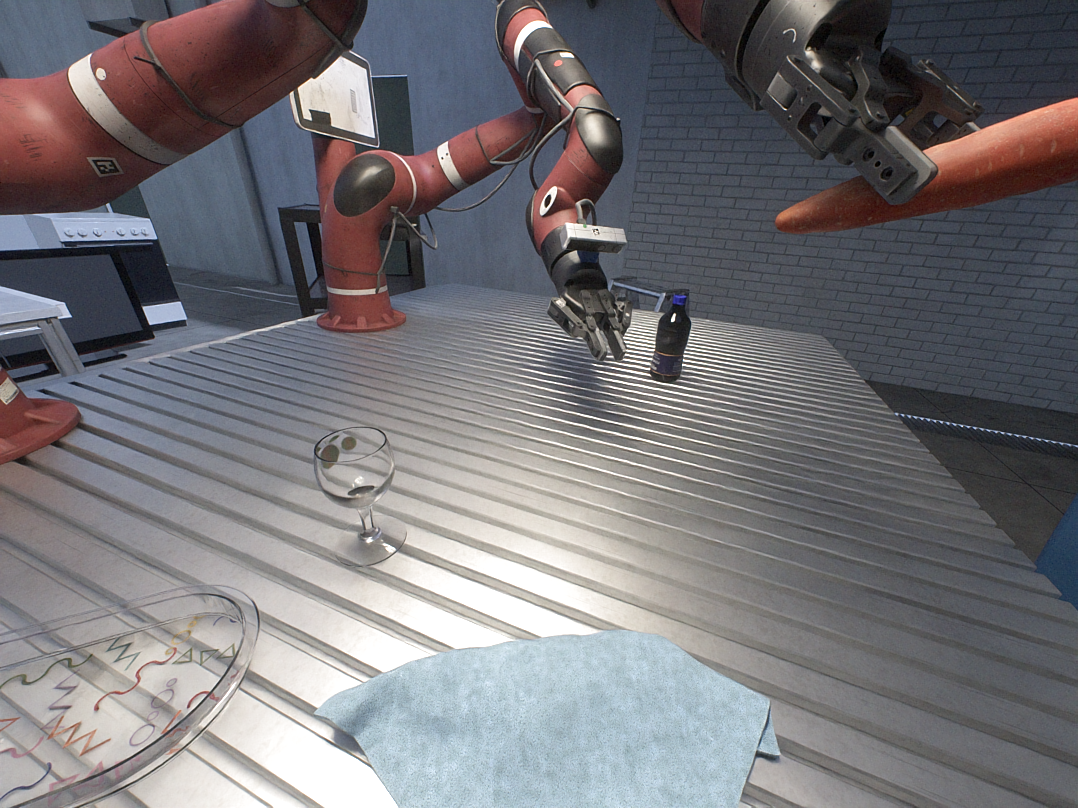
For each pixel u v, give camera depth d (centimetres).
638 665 27.1
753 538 40.7
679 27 33.7
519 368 78.7
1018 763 24.9
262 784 22.7
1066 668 30.6
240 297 433.3
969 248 267.6
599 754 23.5
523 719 23.7
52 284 241.9
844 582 37.0
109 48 42.3
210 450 49.6
